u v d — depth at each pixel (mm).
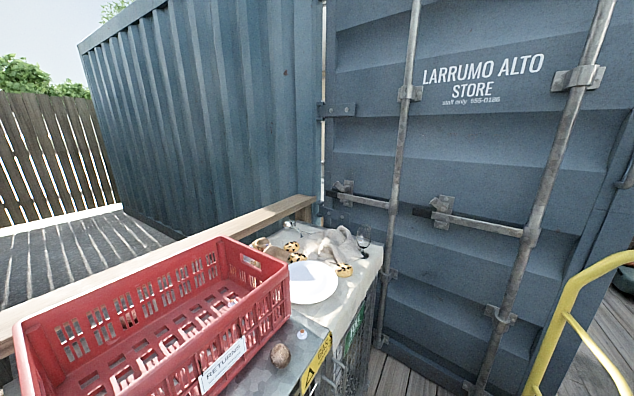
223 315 386
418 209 979
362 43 1040
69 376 430
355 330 845
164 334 519
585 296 756
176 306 595
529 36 706
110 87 2757
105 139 3260
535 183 773
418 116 949
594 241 718
